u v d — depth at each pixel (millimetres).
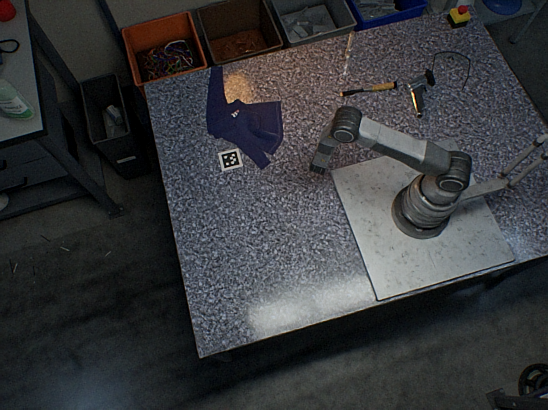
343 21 2195
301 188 1655
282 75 1859
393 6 2267
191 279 1534
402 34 1925
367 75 1846
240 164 1702
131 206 2453
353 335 2154
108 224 2415
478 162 1675
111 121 2392
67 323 2216
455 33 1918
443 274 1498
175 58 2207
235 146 1733
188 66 2160
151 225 2406
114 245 2368
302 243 1572
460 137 1719
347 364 2103
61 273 2317
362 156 1700
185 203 1646
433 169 1223
